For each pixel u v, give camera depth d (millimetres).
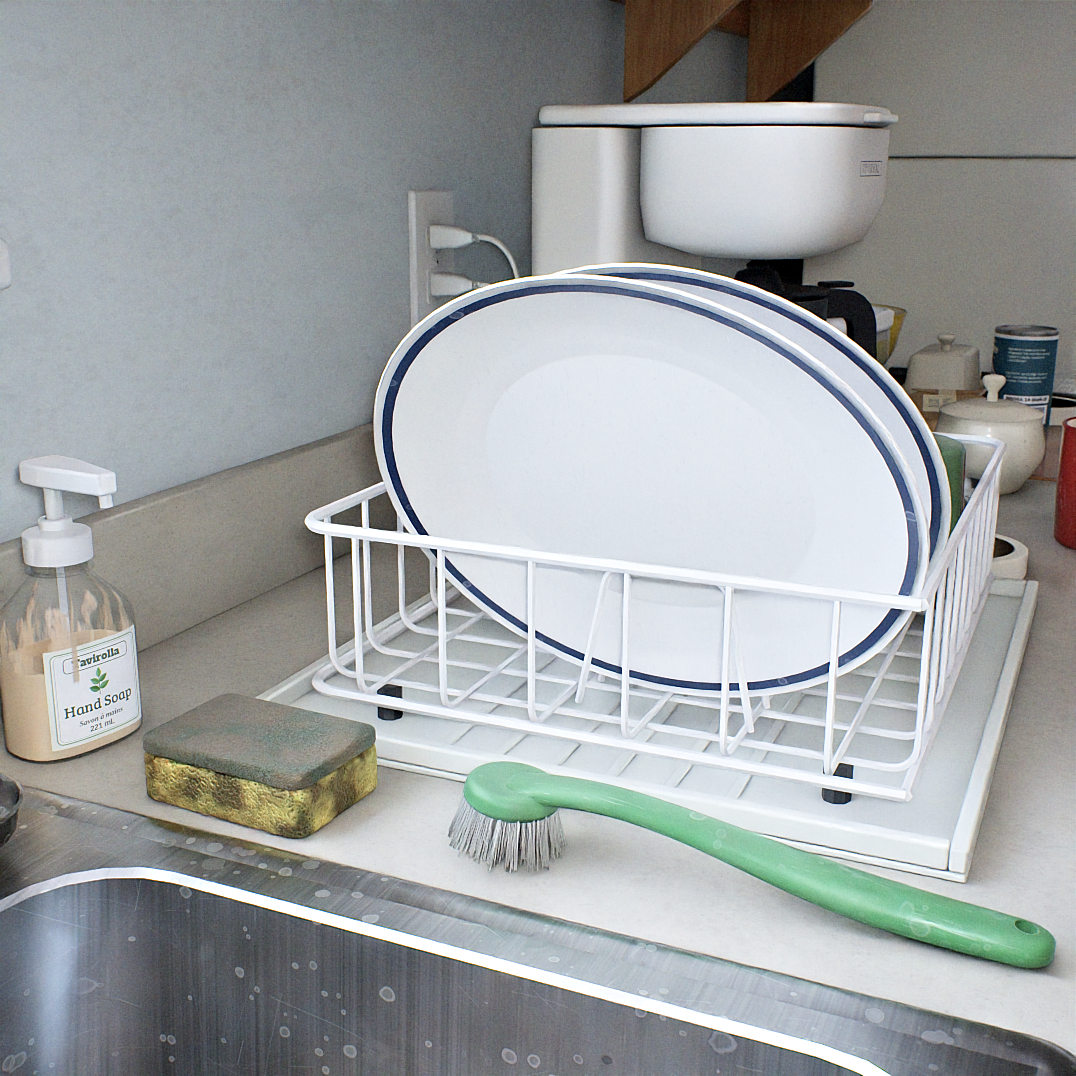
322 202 987
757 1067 473
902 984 501
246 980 564
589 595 690
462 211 1183
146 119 809
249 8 885
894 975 507
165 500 835
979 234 1854
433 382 608
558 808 635
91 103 767
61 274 761
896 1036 468
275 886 561
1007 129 1808
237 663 814
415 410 624
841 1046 462
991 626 873
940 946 518
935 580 593
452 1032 524
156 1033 588
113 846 593
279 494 945
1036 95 1783
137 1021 587
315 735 636
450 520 676
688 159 961
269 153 923
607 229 1006
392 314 1095
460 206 1179
